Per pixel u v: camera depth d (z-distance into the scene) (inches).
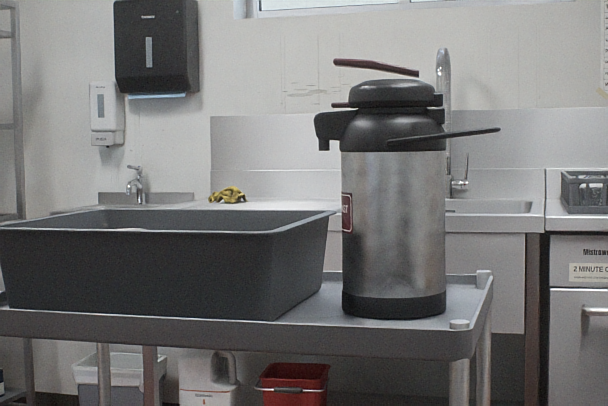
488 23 115.17
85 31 131.44
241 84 125.23
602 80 111.65
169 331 45.97
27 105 135.12
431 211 48.76
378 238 48.41
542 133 114.15
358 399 119.27
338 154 121.91
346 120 50.20
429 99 48.95
